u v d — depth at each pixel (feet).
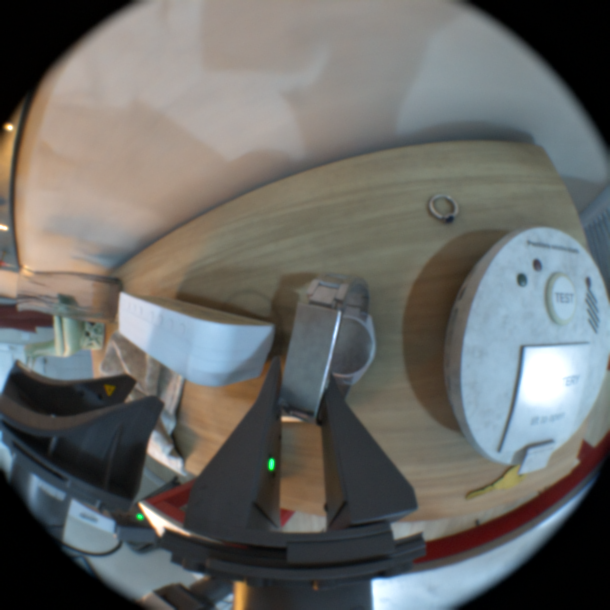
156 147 0.444
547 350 0.197
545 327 0.210
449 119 0.384
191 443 0.679
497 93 0.219
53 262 0.860
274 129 0.479
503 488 0.247
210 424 0.640
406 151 0.459
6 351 2.191
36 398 0.224
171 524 0.672
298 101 0.391
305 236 0.556
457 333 0.296
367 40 0.205
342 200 0.523
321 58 0.266
